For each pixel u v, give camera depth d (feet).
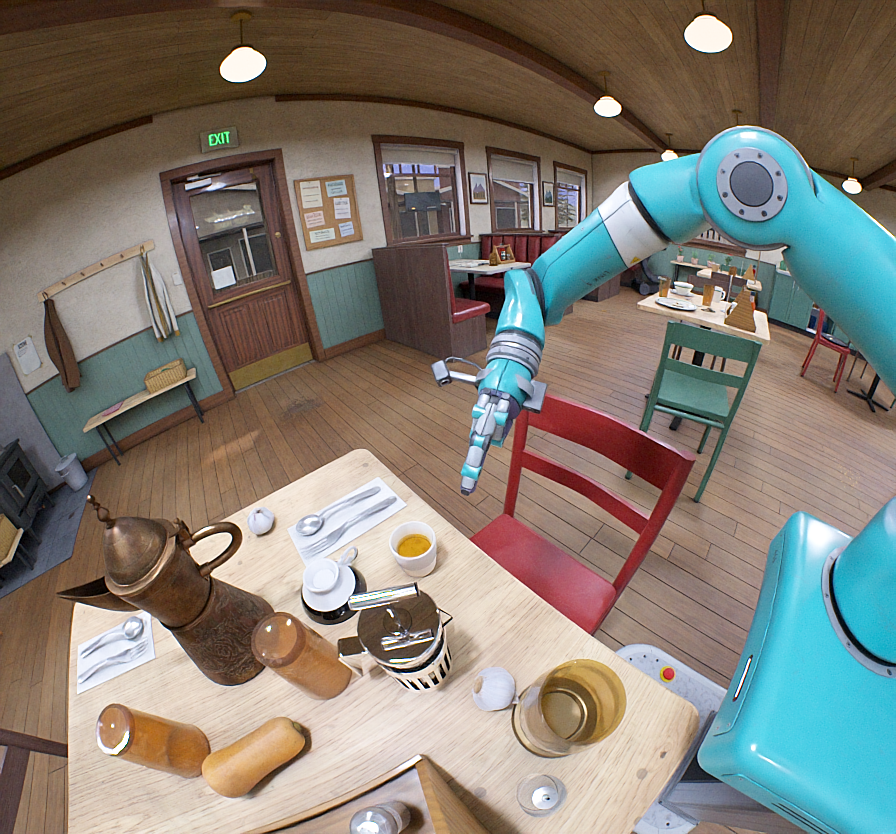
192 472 6.045
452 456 5.875
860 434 4.156
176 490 5.540
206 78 3.888
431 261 8.204
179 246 6.426
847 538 0.537
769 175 0.335
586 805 0.497
